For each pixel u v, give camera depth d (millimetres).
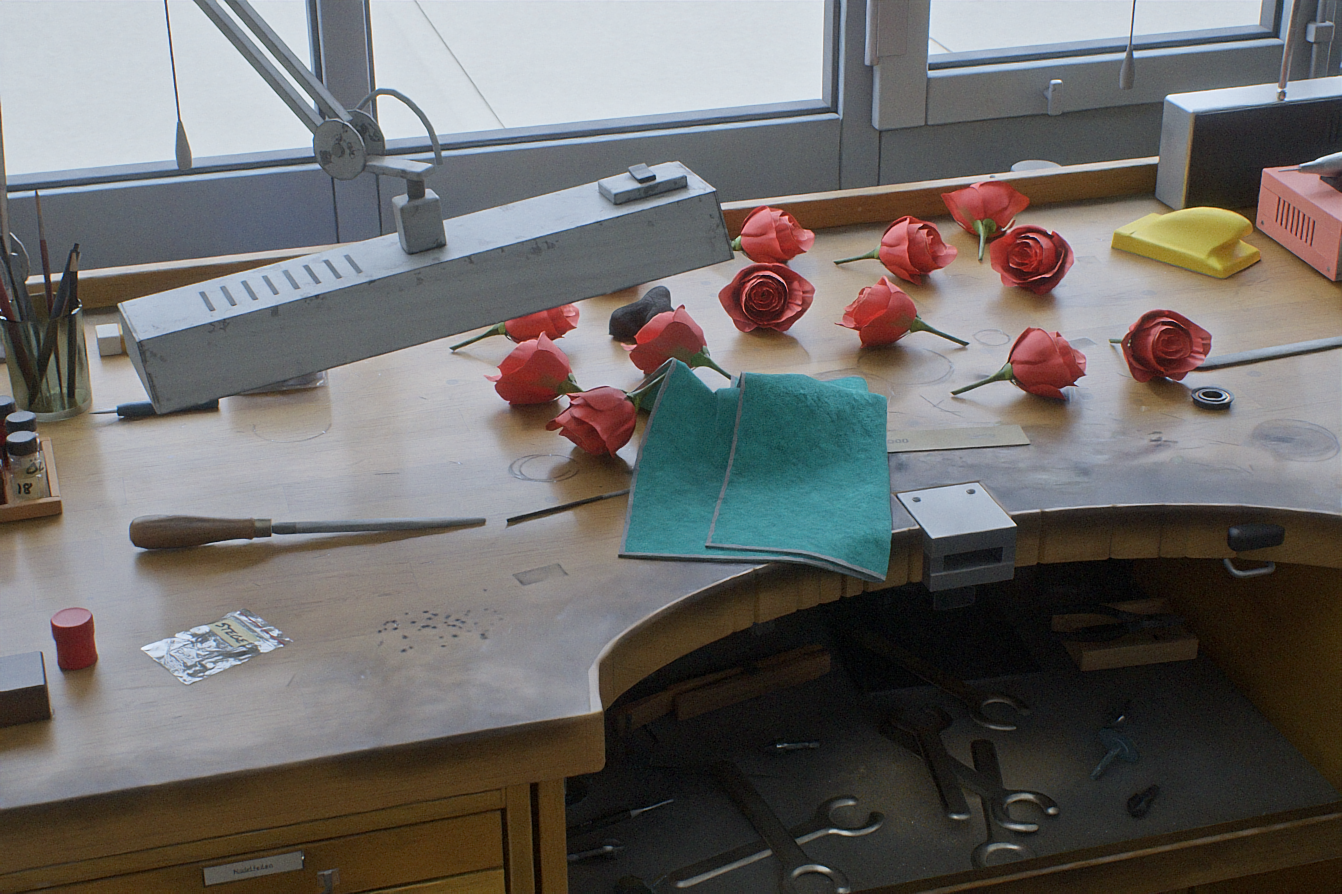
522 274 1627
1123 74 2275
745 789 1677
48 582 1521
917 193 2150
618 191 1667
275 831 1335
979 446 1697
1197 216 2032
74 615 1415
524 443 1713
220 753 1328
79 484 1656
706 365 1807
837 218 2137
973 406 1766
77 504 1626
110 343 1872
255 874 1370
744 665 1814
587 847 1633
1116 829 1647
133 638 1451
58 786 1299
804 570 1547
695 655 1877
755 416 1660
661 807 1678
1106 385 1800
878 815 1659
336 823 1345
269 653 1433
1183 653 1855
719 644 1893
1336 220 1965
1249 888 1927
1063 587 1962
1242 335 1891
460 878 1416
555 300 1635
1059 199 2198
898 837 1640
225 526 1558
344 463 1684
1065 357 1758
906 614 1928
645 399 1733
